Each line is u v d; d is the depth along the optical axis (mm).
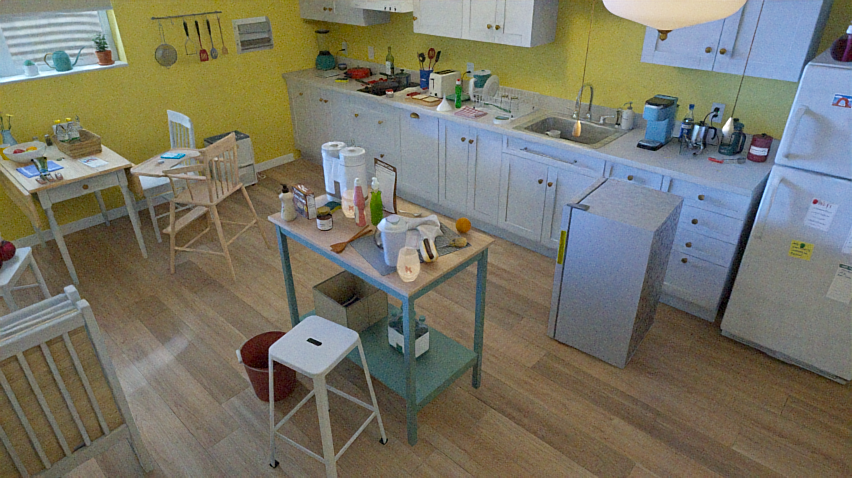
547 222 3663
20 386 1839
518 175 3700
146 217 4481
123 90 4210
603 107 3675
